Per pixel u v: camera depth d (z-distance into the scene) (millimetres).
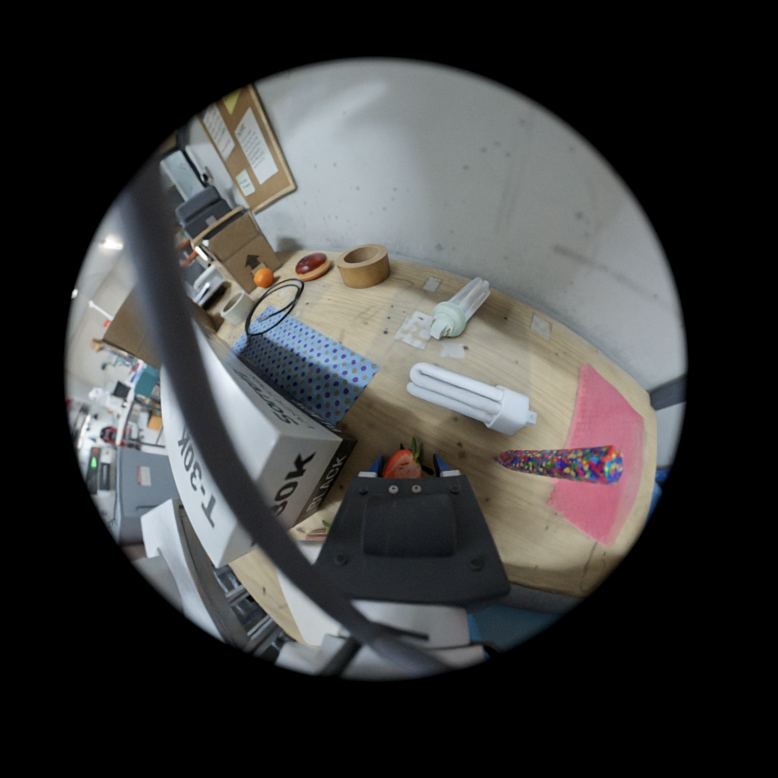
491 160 85
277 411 88
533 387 154
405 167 149
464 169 114
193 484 53
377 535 50
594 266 90
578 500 76
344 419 186
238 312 317
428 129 82
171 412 85
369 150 138
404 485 91
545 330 182
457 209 173
